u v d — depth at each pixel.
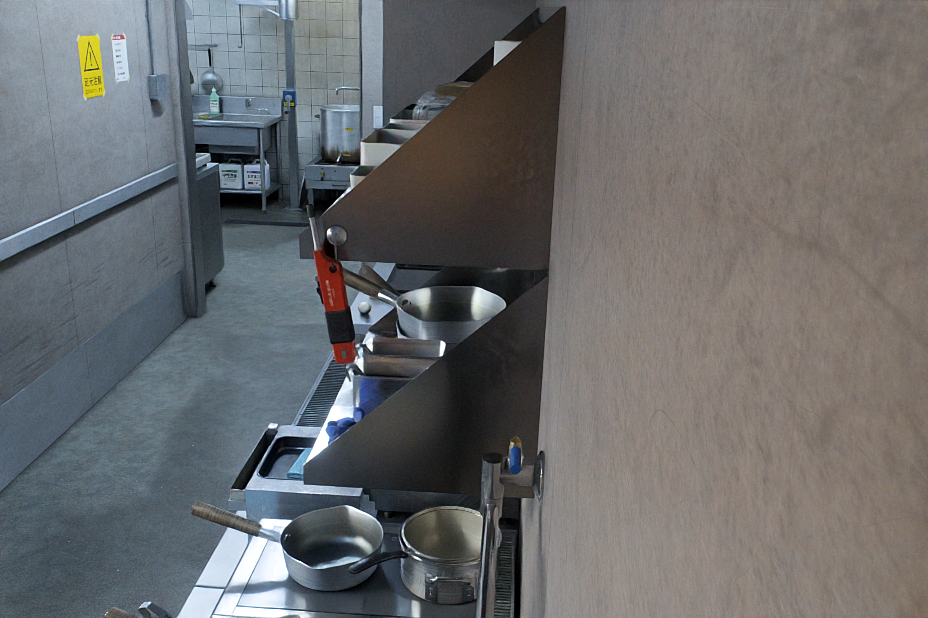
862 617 0.128
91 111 3.882
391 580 1.792
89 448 3.659
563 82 1.060
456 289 1.773
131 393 4.177
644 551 0.318
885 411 0.124
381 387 1.404
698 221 0.254
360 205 1.191
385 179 1.177
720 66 0.236
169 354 4.647
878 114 0.131
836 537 0.139
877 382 0.127
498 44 2.247
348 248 1.212
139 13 4.319
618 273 0.434
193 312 5.192
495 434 1.269
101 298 4.067
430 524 1.864
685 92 0.284
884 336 0.126
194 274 5.105
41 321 3.552
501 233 1.192
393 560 1.857
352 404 1.514
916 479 0.114
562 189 0.966
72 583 2.819
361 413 1.344
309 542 1.887
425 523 1.872
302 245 1.215
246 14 7.787
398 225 1.197
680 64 0.295
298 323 5.156
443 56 3.470
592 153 0.614
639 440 0.342
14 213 3.321
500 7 3.397
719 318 0.223
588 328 0.578
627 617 0.350
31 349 3.488
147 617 1.480
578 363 0.643
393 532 1.955
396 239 1.204
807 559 0.152
